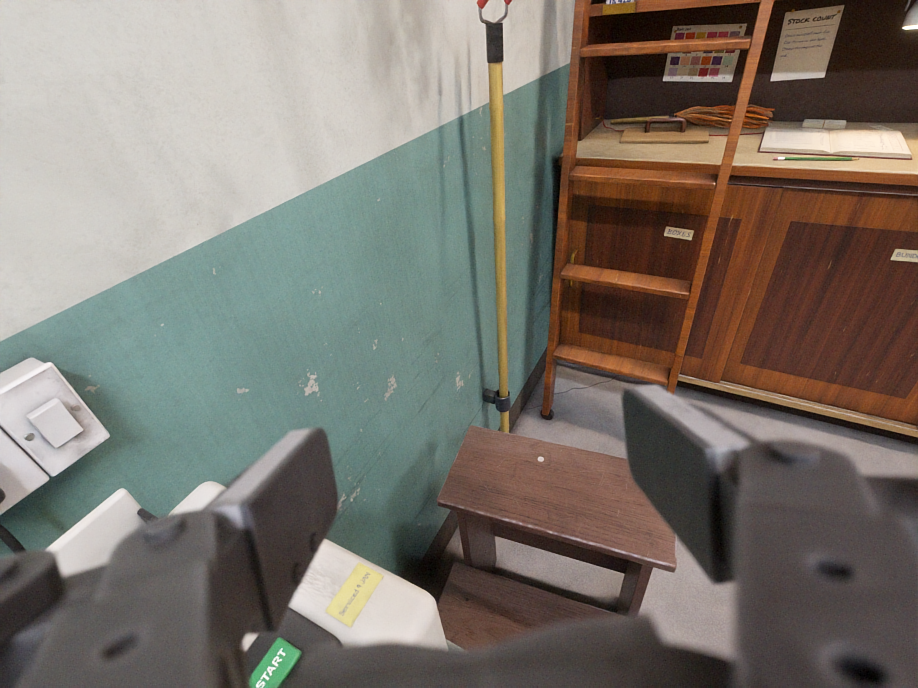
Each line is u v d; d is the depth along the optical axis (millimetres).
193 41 415
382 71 639
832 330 1287
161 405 461
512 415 1559
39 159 339
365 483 830
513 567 1206
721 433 71
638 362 1363
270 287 549
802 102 1355
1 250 331
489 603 907
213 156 454
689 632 1050
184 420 487
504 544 1259
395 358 829
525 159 1170
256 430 578
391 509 939
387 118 669
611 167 1282
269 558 74
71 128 351
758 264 1268
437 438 1063
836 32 1241
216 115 447
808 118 1368
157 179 413
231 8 438
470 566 973
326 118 569
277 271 553
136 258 412
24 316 351
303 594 308
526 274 1371
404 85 687
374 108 641
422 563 1144
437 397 1016
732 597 1100
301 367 624
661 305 1471
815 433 1458
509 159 1082
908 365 1245
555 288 1334
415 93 715
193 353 480
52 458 358
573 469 848
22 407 334
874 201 1085
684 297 1163
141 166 399
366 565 322
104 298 396
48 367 343
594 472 839
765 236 1220
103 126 369
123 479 444
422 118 745
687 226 1299
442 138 809
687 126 1409
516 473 853
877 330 1233
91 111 360
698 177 1058
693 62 1423
